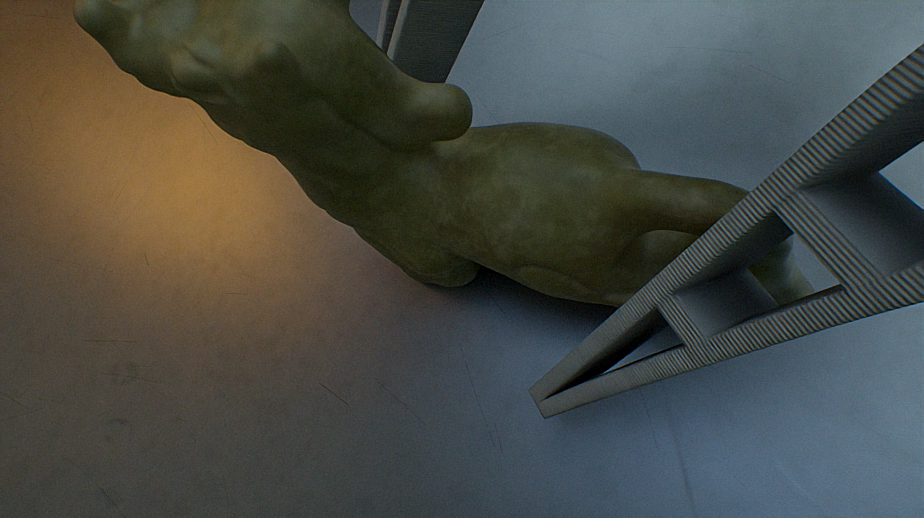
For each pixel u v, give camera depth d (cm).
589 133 6.9
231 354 10.6
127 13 5.3
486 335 9.2
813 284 8.1
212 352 10.7
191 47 5.1
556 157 6.6
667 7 10.2
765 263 6.5
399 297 9.9
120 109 13.7
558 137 6.8
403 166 7.1
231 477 9.8
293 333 10.3
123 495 10.3
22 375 12.0
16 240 13.3
